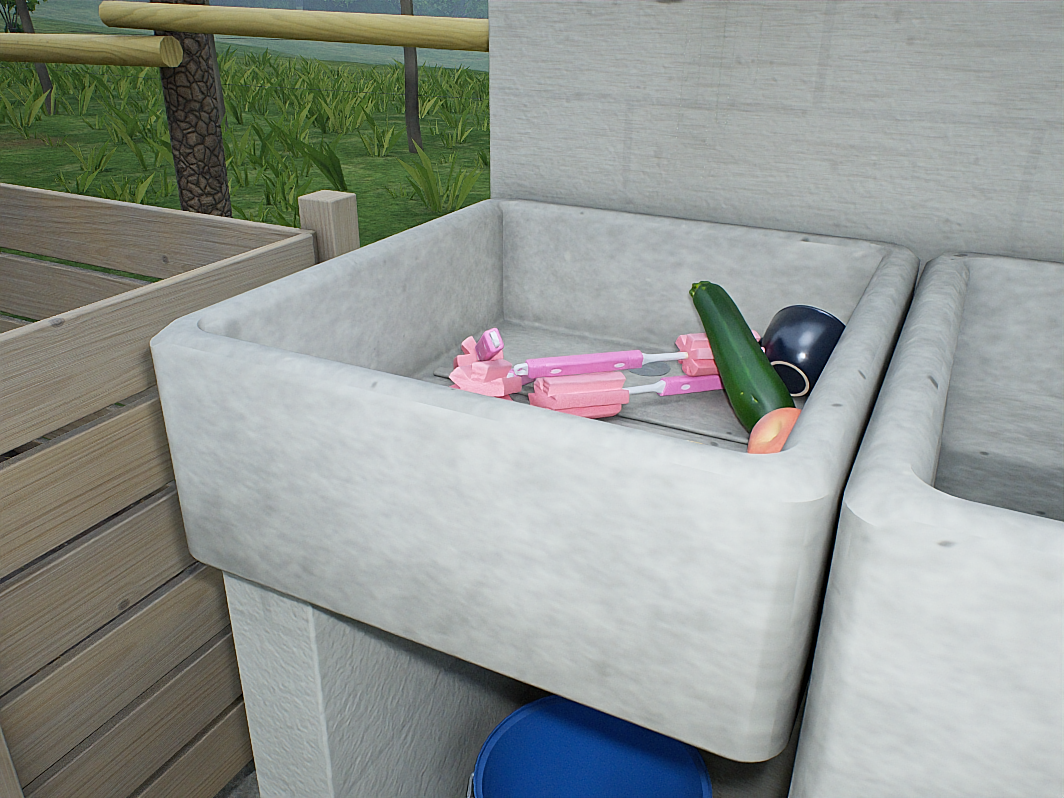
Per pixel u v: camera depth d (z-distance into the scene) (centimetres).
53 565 96.6
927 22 81.5
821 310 87.4
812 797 52.4
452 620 60.5
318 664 76.9
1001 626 42.7
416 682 94.2
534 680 59.0
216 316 68.4
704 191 96.9
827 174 90.4
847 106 87.2
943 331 66.1
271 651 79.0
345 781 85.0
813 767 51.8
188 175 165.6
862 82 85.8
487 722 114.5
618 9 93.7
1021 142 81.7
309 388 58.3
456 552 57.8
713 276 96.2
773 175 92.9
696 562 49.4
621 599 52.9
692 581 50.0
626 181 100.6
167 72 158.8
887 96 85.2
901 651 45.6
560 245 103.4
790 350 86.5
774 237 92.2
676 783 108.3
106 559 102.8
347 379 57.5
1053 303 81.7
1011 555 41.3
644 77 95.2
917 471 47.4
